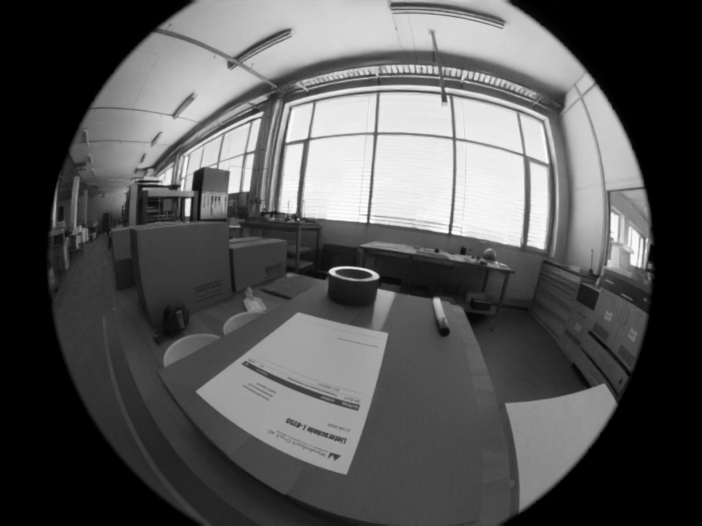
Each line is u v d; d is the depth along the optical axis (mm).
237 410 111
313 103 3108
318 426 115
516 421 256
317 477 69
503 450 115
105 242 3990
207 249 465
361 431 113
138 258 257
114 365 455
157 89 1305
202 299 461
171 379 109
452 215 2695
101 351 430
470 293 2159
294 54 1886
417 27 1086
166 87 1441
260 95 2898
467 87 1947
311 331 258
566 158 1460
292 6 725
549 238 2062
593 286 833
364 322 299
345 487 62
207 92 2360
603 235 853
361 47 1758
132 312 302
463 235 2720
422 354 221
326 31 1368
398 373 187
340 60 2140
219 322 418
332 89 2772
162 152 4763
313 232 3399
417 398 149
